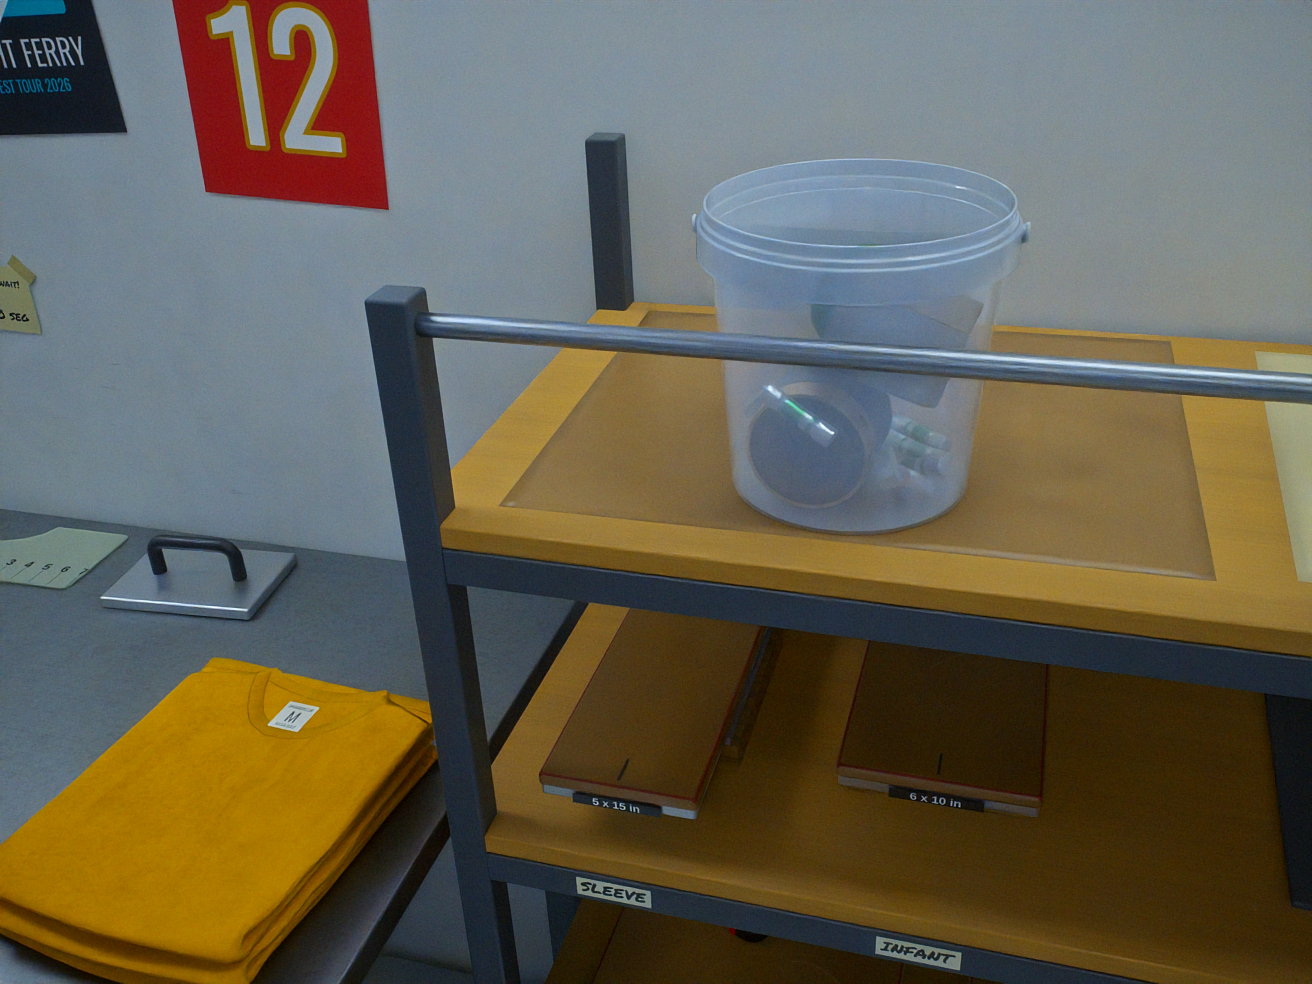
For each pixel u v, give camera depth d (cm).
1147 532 80.3
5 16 127.9
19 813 111.6
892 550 79.7
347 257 129.8
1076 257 108.6
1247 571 75.9
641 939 121.8
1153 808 97.7
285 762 108.5
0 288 145.2
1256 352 104.2
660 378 104.8
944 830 96.7
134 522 157.0
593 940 129.2
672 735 99.1
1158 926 87.7
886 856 94.6
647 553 81.1
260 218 130.7
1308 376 65.0
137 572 144.0
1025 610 75.0
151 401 146.8
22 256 142.2
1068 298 110.4
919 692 102.5
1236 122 100.0
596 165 113.0
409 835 107.1
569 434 96.3
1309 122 98.5
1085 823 96.7
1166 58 99.3
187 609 137.8
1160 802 98.3
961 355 69.6
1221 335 108.1
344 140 123.5
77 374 148.2
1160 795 98.9
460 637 90.1
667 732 99.5
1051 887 91.2
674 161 114.9
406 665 128.4
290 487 146.9
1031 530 81.1
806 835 96.8
